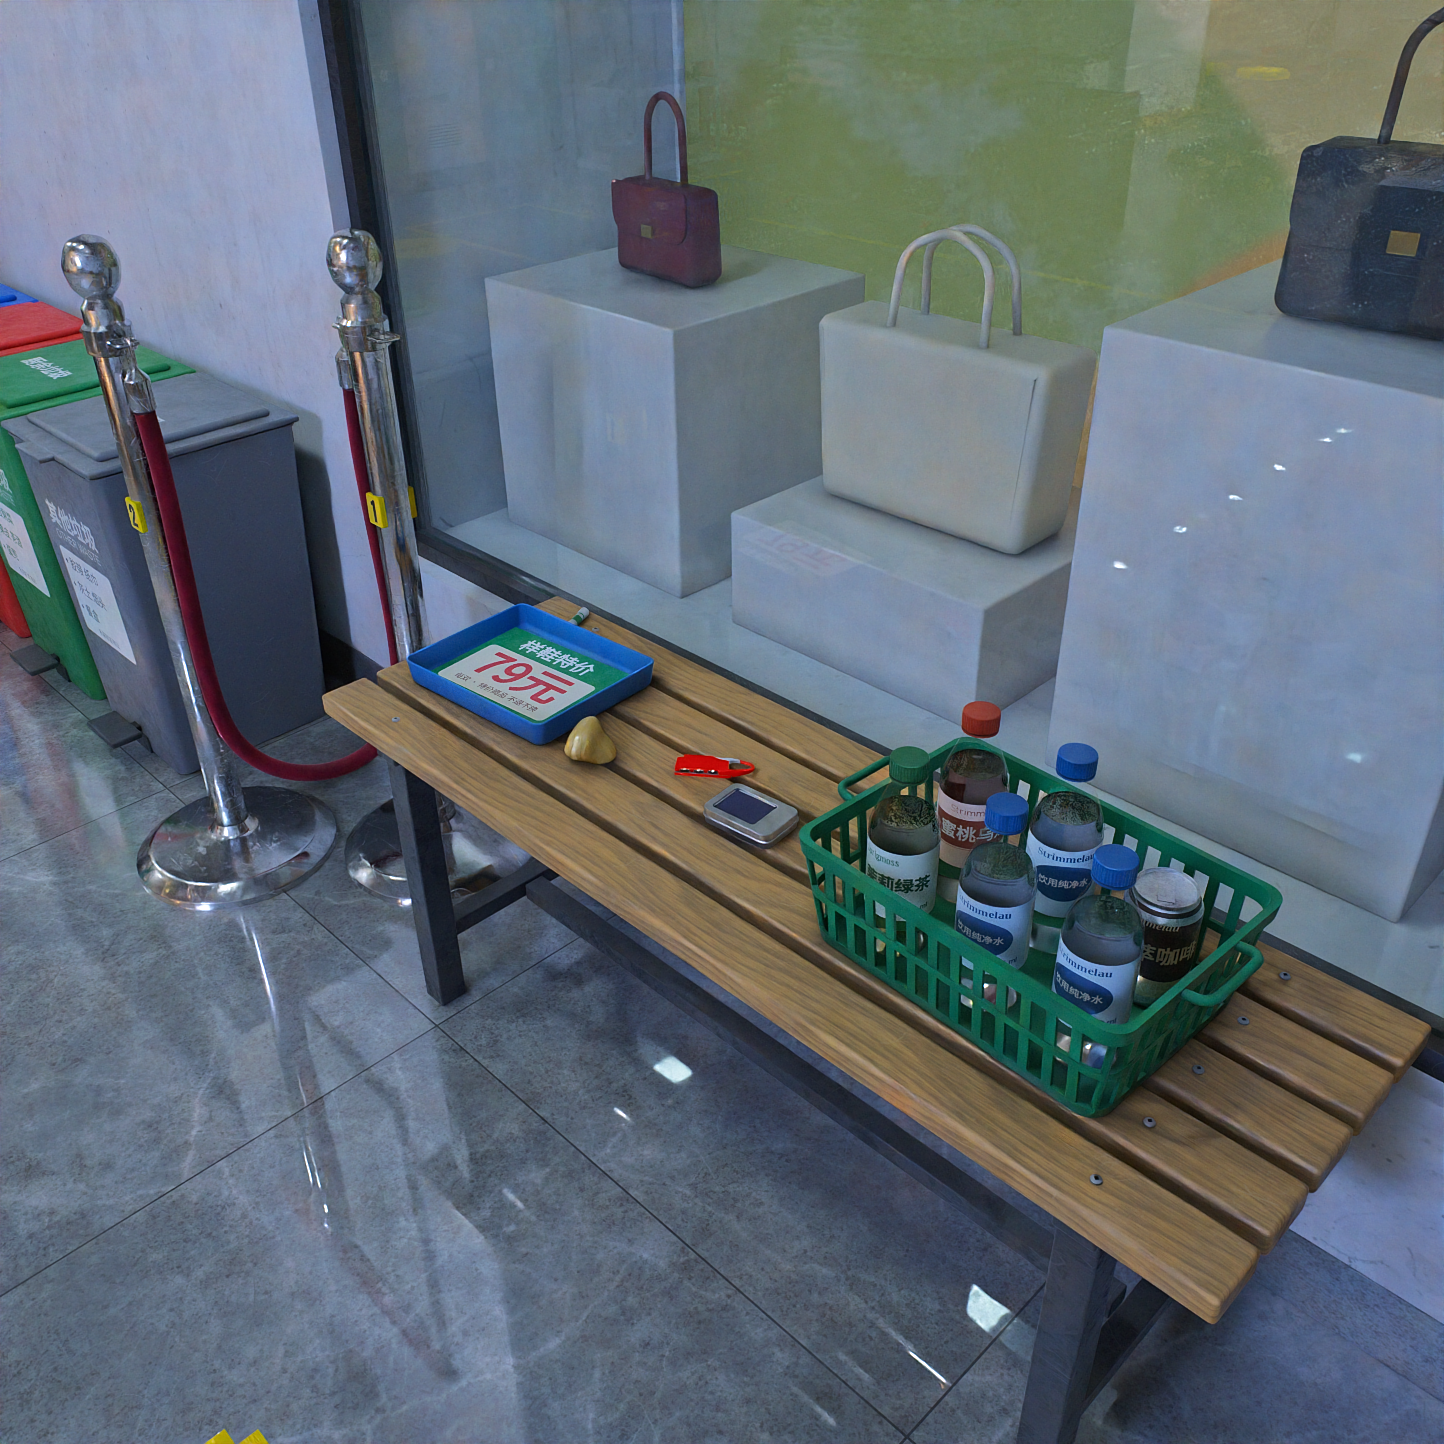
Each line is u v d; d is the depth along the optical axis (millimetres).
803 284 2059
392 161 2008
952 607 1690
